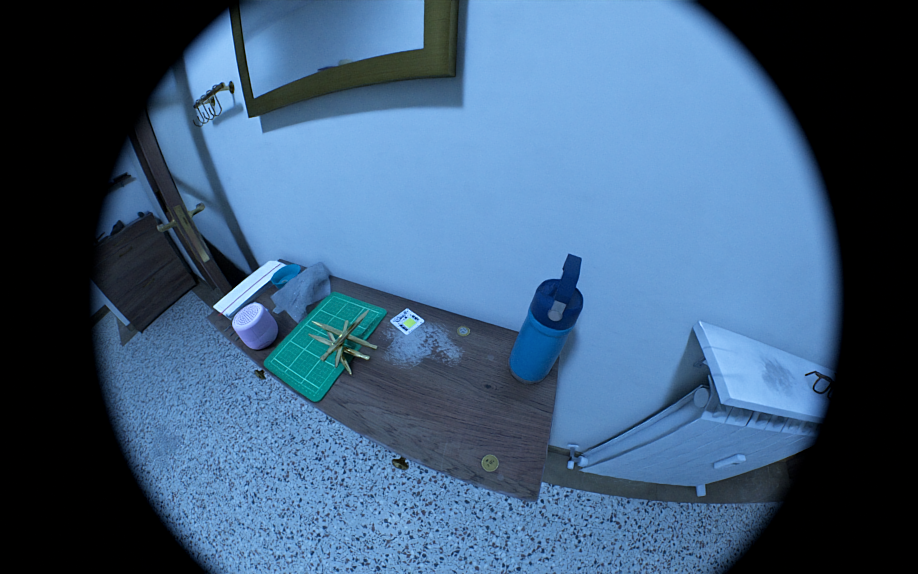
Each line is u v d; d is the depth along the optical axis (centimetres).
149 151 24.8
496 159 28.4
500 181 30.3
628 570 51.6
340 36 19.0
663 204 23.7
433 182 33.5
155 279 118.8
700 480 54.9
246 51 20.7
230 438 80.2
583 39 15.4
